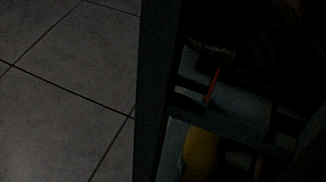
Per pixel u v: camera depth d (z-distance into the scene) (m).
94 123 0.683
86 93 0.741
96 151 0.635
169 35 0.203
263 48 0.250
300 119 0.249
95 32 0.907
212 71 0.278
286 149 0.246
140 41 0.218
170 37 0.204
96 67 0.805
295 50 0.234
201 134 0.390
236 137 0.262
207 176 0.417
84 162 0.613
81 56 0.829
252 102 0.257
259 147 0.258
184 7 0.190
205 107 0.269
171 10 0.188
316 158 0.228
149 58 0.227
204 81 0.269
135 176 0.403
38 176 0.576
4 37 0.859
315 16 0.296
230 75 0.267
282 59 0.253
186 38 0.260
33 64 0.791
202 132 0.389
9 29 0.887
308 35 0.222
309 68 0.239
